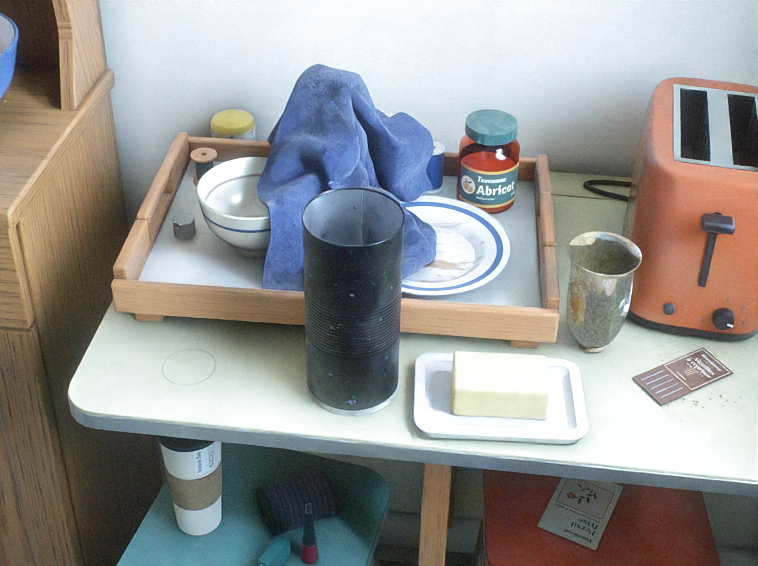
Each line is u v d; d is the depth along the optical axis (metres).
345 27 1.426
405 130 1.306
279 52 1.457
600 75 1.422
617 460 1.063
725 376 1.163
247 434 1.091
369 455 1.088
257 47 1.456
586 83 1.430
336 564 1.329
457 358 1.113
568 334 1.218
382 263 1.010
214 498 1.334
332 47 1.444
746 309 1.181
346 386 1.082
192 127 1.536
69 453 1.450
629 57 1.404
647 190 1.160
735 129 1.297
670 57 1.397
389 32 1.423
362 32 1.427
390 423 1.097
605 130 1.465
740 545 1.866
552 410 1.108
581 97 1.442
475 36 1.412
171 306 1.185
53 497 1.453
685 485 1.061
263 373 1.154
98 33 1.436
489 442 1.079
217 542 1.352
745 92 1.313
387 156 1.292
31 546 1.523
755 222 1.123
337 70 1.251
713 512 1.830
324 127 1.239
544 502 1.418
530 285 1.239
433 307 1.158
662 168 1.138
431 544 1.260
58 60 1.470
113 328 1.208
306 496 1.355
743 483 1.051
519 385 1.083
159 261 1.259
